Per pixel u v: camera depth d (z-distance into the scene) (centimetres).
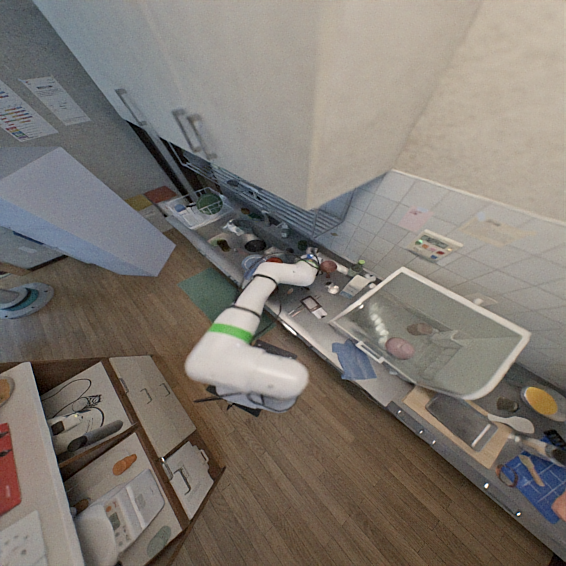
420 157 49.3
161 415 116.5
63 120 154.1
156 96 54.5
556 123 32.5
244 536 106.9
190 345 168.4
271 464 123.0
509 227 47.2
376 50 24.9
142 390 119.8
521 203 42.9
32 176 110.3
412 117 41.7
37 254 215.7
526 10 27.3
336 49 22.0
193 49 33.2
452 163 45.8
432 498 111.7
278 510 111.8
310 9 19.5
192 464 105.5
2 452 63.6
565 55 27.8
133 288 205.6
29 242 203.0
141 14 35.3
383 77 28.9
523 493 62.3
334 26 20.3
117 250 164.9
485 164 42.1
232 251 149.1
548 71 29.6
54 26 66.1
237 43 27.2
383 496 113.0
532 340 67.3
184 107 49.0
